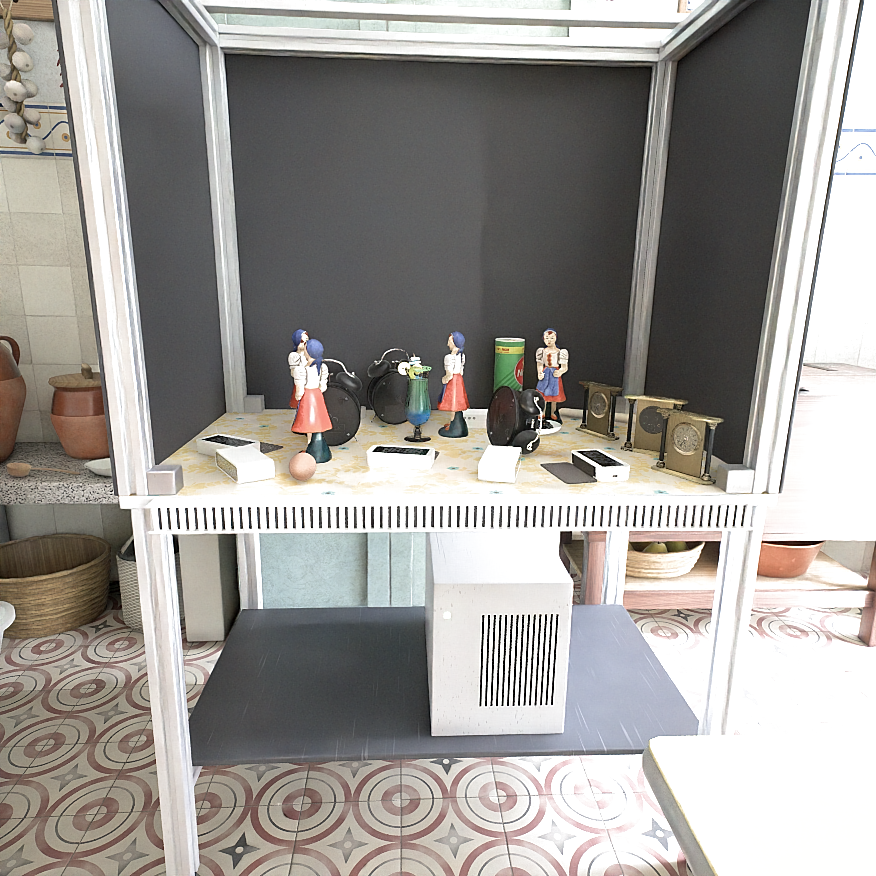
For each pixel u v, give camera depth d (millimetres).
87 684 1675
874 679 1749
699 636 1934
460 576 1117
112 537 2186
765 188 1021
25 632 1867
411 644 1450
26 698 1621
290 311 1473
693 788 374
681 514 948
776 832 346
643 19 1247
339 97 1370
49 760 1421
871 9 1929
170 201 1136
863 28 1940
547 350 1381
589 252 1475
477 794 1336
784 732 1538
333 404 1179
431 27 1460
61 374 2044
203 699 1258
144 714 1564
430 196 1428
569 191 1440
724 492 982
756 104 1050
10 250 1947
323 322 1483
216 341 1407
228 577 1903
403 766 1407
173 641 1008
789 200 899
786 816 357
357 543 1757
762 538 1789
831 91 847
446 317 1494
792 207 884
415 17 1237
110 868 1170
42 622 1867
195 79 1278
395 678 1328
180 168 1188
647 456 1173
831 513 1782
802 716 1595
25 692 1644
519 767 1410
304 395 1079
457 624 1112
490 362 1526
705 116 1225
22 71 1755
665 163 1398
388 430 1339
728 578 1028
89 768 1398
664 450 1085
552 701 1159
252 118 1372
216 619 1852
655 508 943
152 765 1405
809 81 852
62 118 1869
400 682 1315
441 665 1130
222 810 1291
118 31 940
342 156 1399
